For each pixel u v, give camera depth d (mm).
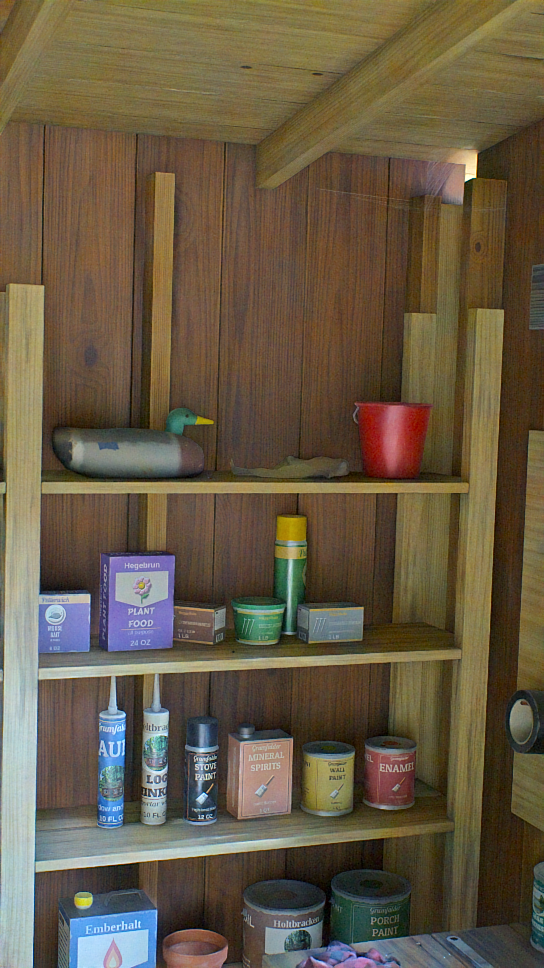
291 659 2556
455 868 2720
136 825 2629
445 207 2946
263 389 2923
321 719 3040
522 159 2778
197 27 2192
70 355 2772
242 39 2248
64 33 2213
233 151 2853
